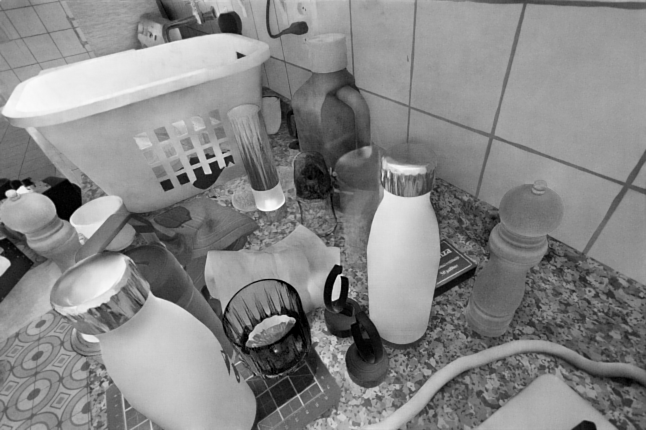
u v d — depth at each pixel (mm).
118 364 195
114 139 536
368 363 358
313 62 457
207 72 537
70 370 1365
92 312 166
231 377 271
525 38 333
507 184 427
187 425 242
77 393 1285
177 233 558
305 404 349
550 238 401
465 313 407
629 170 307
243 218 582
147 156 620
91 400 383
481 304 359
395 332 350
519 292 332
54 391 1303
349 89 467
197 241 544
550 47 318
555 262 397
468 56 395
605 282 355
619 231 338
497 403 331
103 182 594
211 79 546
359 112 464
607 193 332
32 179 2797
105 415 368
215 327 344
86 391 1287
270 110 829
